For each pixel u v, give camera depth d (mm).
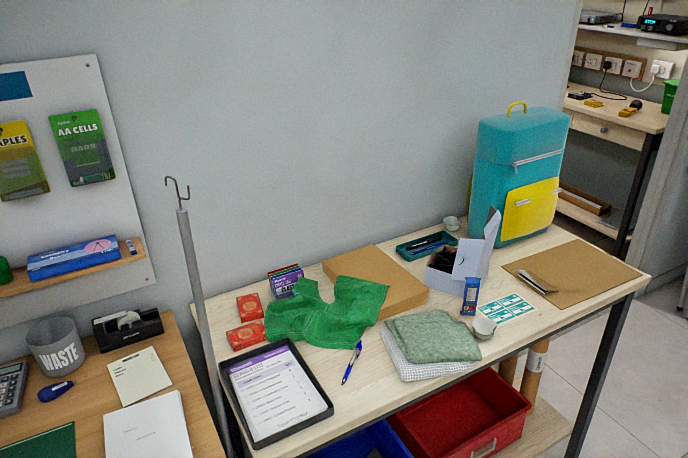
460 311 1263
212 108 1133
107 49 981
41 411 1024
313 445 959
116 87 1018
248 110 1177
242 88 1147
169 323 1257
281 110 1217
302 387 1053
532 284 1339
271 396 1034
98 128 1008
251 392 1044
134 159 1098
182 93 1087
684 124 2216
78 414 1015
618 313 1440
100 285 1172
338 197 1417
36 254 1060
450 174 1594
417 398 1108
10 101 928
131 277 1201
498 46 1461
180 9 1013
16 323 1114
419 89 1390
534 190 1441
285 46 1153
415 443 1579
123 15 969
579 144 3334
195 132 1138
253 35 1107
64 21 926
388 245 1553
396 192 1515
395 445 1562
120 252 1106
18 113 942
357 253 1447
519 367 2281
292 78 1195
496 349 1145
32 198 1019
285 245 1400
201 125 1138
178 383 1082
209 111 1133
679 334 2435
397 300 1252
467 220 1606
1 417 1012
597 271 1395
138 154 1098
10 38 898
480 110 1537
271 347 1155
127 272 1191
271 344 1151
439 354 1072
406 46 1310
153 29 1005
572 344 2400
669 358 2299
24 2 885
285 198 1333
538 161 1426
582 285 1341
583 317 1331
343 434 1032
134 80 1029
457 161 1584
